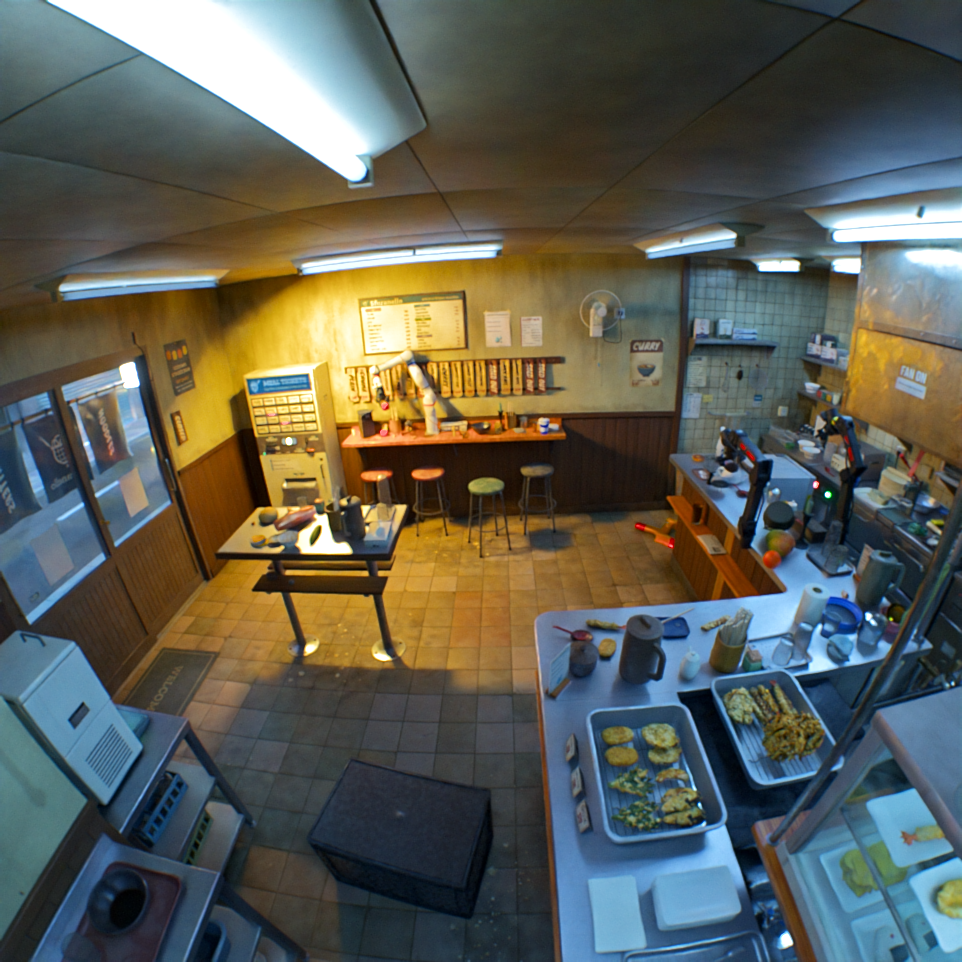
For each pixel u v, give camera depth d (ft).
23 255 2.750
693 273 11.591
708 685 4.336
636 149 2.389
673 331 12.284
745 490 8.378
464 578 11.737
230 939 3.092
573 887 2.667
